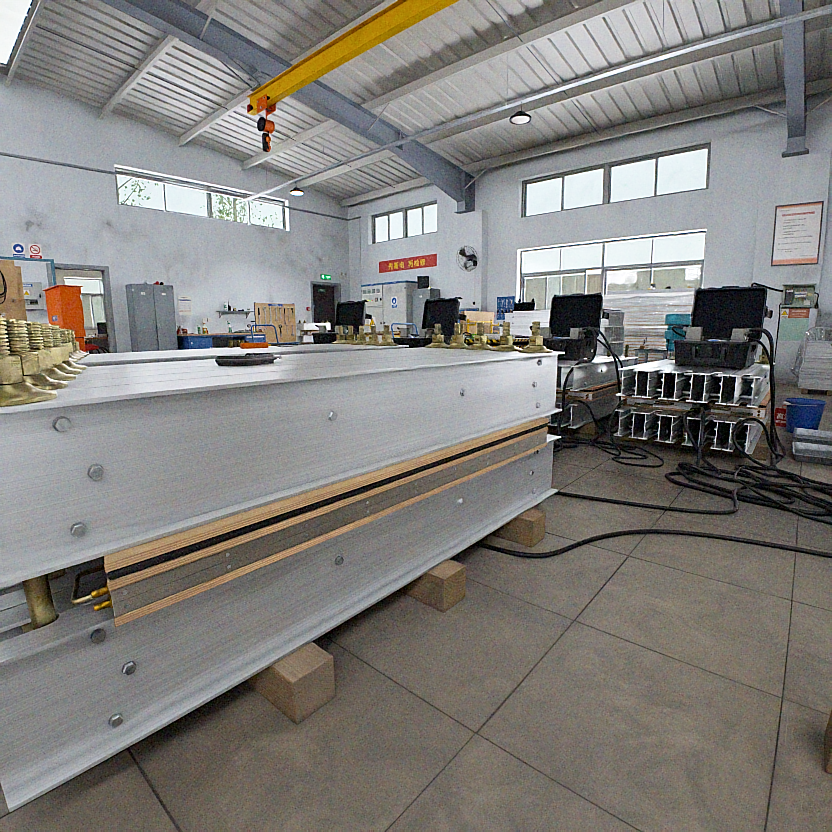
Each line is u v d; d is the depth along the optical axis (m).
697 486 2.340
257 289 11.252
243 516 0.872
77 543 0.707
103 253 8.677
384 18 4.808
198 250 10.058
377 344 2.792
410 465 1.207
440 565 1.409
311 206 12.120
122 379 0.950
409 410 1.276
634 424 3.115
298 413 1.001
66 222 8.148
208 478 0.863
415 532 1.358
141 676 0.802
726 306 3.473
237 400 0.890
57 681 0.699
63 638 0.675
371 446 1.181
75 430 0.690
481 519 1.634
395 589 1.268
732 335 3.113
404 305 11.425
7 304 6.039
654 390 3.137
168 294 9.345
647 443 3.310
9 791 0.655
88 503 0.713
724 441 2.952
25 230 7.699
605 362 3.763
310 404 1.023
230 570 0.852
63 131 7.901
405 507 1.310
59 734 0.706
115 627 0.761
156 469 0.789
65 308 4.416
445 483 1.340
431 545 1.425
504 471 1.719
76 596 0.736
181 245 9.770
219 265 10.461
